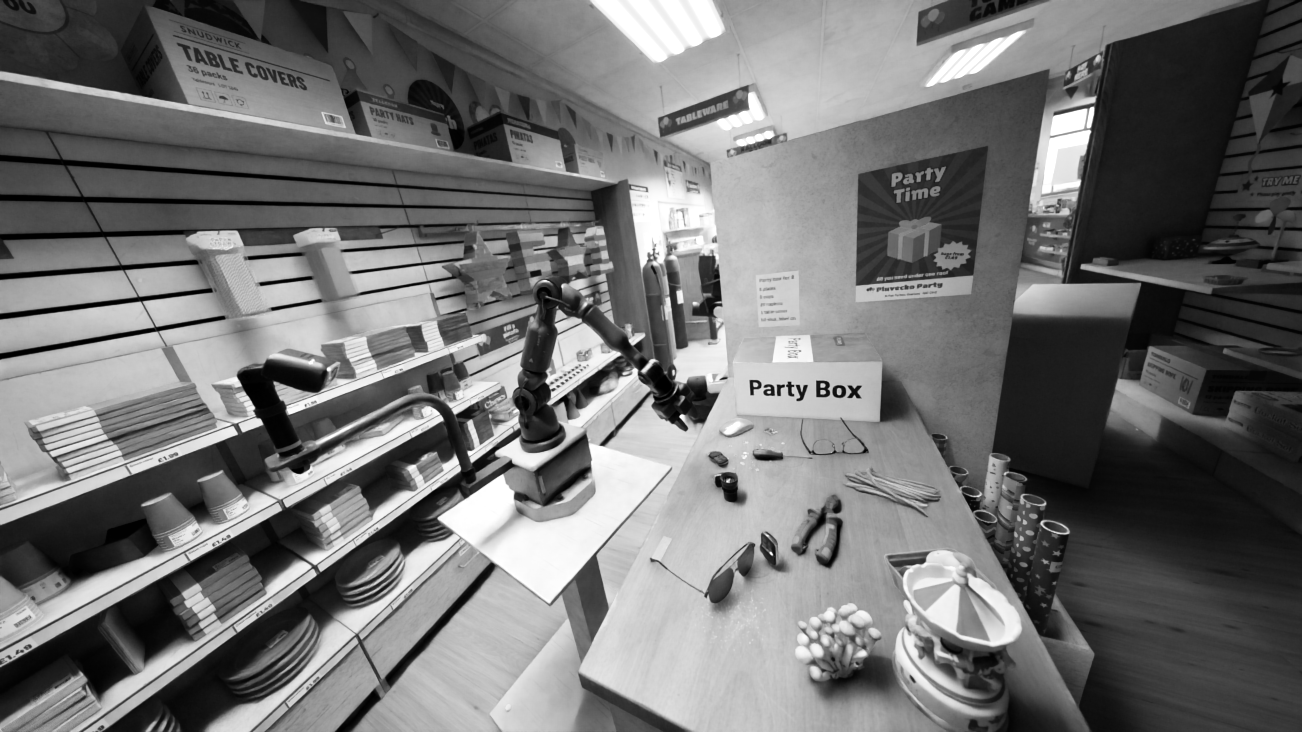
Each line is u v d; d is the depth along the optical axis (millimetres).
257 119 1144
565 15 2188
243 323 1328
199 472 1229
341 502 1328
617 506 943
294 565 1251
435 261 2015
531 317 2683
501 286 2186
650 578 675
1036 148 945
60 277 1006
